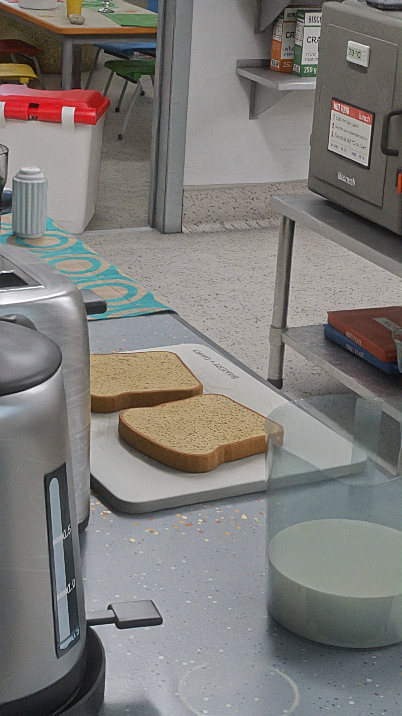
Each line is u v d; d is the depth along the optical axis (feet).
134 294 5.441
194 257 16.408
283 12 16.566
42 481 2.764
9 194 6.425
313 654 3.260
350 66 11.642
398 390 11.609
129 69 21.567
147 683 3.116
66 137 16.564
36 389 2.720
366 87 11.472
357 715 3.052
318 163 12.217
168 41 16.569
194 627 3.336
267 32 16.955
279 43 16.705
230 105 17.061
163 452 4.025
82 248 5.932
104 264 5.749
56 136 16.570
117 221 17.570
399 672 3.212
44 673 2.850
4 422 2.680
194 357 4.810
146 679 3.130
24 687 2.824
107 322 5.182
